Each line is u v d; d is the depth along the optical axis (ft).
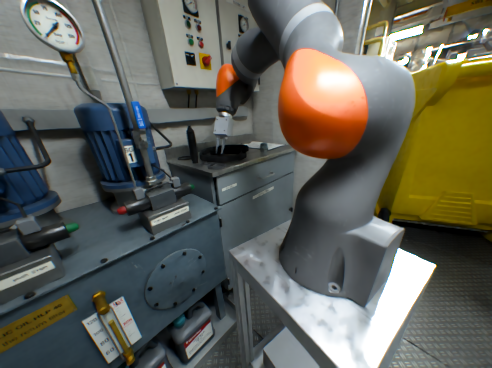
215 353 3.055
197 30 2.964
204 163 3.153
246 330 2.213
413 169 4.843
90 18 2.506
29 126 2.146
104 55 2.665
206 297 3.959
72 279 1.593
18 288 1.455
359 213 1.173
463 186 4.726
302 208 1.340
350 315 1.190
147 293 2.141
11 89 2.219
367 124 0.928
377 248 1.100
